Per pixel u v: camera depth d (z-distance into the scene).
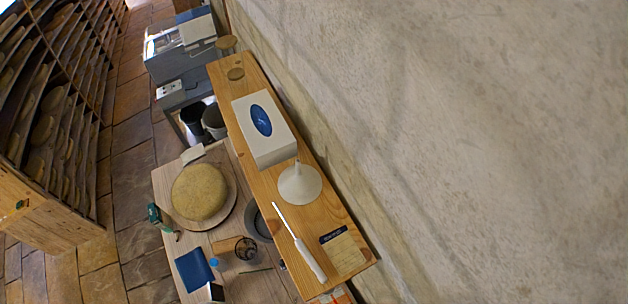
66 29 1.840
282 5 0.505
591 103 0.101
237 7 0.983
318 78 0.499
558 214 0.147
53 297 1.376
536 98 0.142
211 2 1.979
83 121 2.085
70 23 2.051
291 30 0.520
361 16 0.295
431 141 0.279
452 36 0.194
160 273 1.719
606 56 0.079
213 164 1.275
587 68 0.095
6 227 1.001
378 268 0.637
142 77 3.043
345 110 0.451
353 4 0.297
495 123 0.189
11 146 0.905
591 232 0.116
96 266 1.658
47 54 1.459
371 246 0.622
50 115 1.582
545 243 0.164
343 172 0.594
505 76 0.162
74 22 2.056
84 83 2.308
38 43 1.313
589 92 0.100
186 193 1.108
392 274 0.556
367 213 0.558
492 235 0.231
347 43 0.352
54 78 1.691
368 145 0.425
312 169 0.689
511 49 0.147
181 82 1.670
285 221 0.627
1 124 0.895
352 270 0.560
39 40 1.276
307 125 0.710
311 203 0.655
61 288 1.454
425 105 0.265
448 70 0.216
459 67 0.202
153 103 2.747
